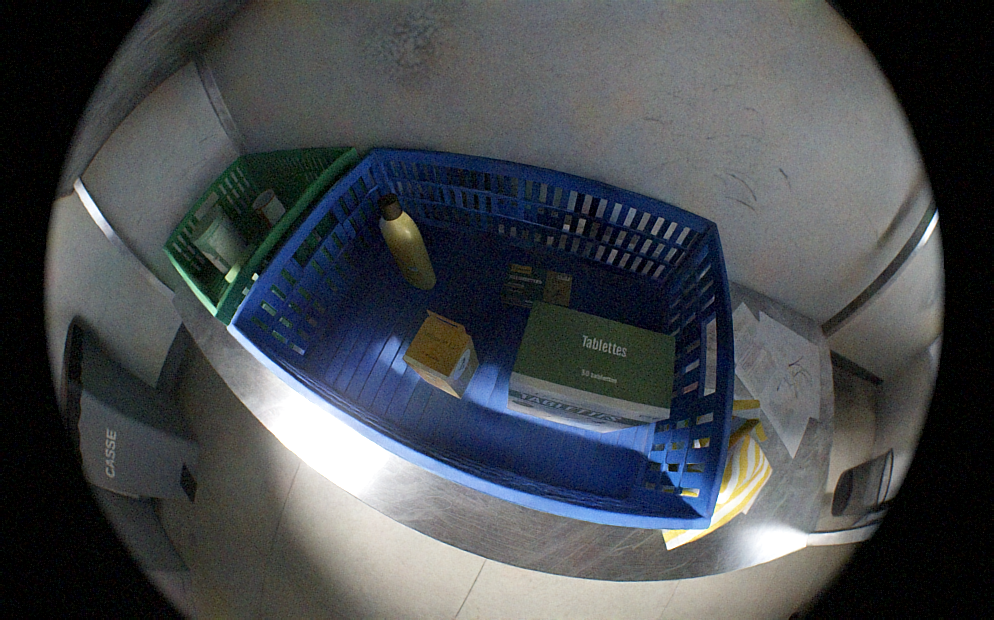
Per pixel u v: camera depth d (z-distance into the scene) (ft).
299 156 1.660
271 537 1.209
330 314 1.533
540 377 0.744
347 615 0.901
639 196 1.139
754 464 0.864
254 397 1.307
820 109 0.453
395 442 0.664
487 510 1.051
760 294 1.570
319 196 2.078
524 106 1.387
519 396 0.901
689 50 0.734
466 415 1.274
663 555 0.807
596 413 0.809
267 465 1.587
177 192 1.625
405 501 1.068
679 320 1.256
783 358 1.277
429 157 1.379
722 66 0.701
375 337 1.499
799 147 0.723
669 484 0.772
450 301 1.596
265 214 1.791
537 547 0.935
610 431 1.082
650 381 0.715
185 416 1.665
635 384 0.715
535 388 0.733
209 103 1.527
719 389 0.719
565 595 1.114
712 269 0.994
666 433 0.987
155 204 1.343
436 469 0.626
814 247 1.068
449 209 1.716
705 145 1.108
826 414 0.941
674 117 1.078
